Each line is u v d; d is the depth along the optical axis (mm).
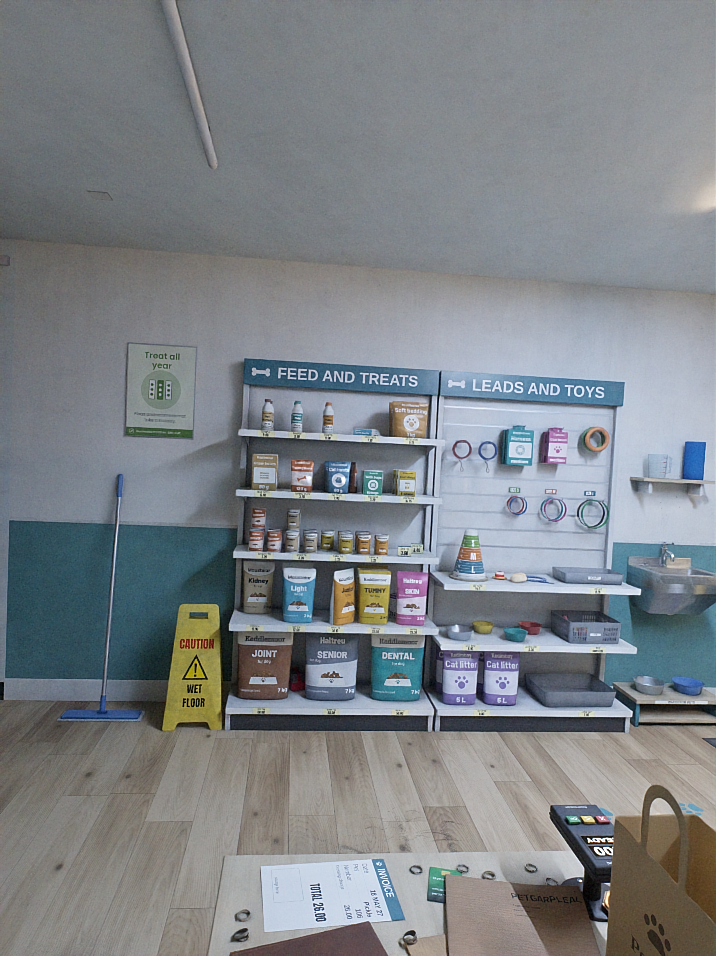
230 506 3680
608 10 1520
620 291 3847
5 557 3572
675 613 3758
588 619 3826
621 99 1885
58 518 3589
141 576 3649
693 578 3592
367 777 2935
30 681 3610
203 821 2528
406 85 1867
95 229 3271
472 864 1119
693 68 1723
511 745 3338
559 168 2345
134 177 2608
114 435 3599
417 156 2305
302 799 2723
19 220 3192
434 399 3693
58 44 1754
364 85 1878
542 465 3813
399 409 3472
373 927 958
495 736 3438
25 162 2516
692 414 3928
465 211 2795
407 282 3720
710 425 3942
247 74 1851
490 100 1924
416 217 2893
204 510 3666
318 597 3718
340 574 3413
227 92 1950
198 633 3433
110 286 3560
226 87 1923
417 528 3757
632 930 843
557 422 3810
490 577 3650
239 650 3453
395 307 3720
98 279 3552
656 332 3881
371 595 3434
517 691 3759
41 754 3000
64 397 3563
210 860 2291
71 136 2282
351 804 2702
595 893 1028
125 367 3587
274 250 3472
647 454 3911
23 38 1735
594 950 928
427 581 3476
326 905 999
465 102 1941
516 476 3801
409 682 3512
